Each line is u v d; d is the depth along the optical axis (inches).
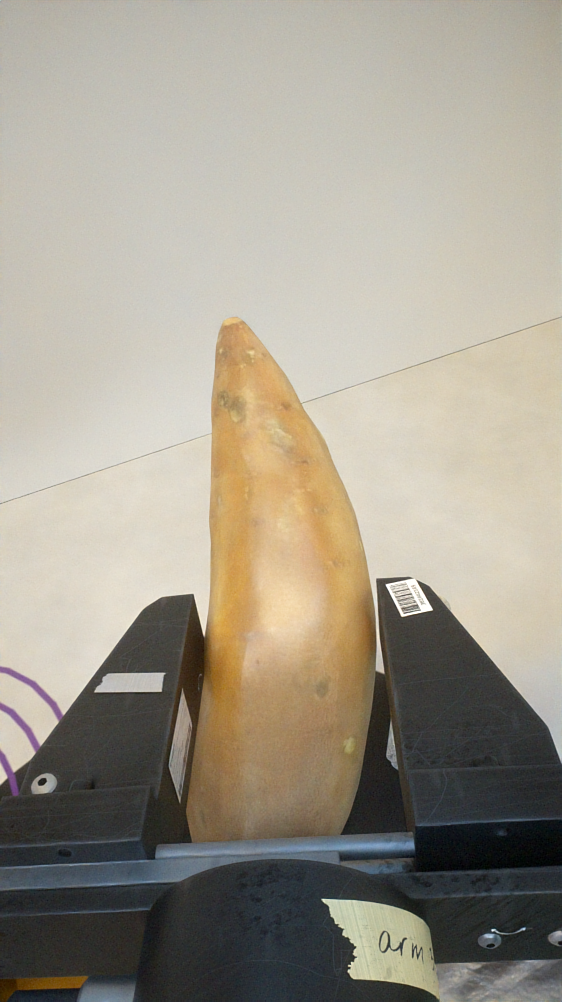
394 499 26.91
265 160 22.13
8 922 5.75
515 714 6.72
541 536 25.13
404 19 20.34
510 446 27.68
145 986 4.98
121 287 23.82
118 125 20.06
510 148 24.50
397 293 27.68
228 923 4.87
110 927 5.75
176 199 22.17
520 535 25.27
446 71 21.83
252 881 5.06
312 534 8.33
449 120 23.04
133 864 5.98
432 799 5.81
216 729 8.37
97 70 18.90
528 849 5.78
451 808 5.72
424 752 6.48
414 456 28.01
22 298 23.01
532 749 6.39
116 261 23.07
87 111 19.55
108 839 5.87
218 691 8.39
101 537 27.67
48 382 25.71
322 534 8.38
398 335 29.34
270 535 8.30
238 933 4.79
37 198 20.85
